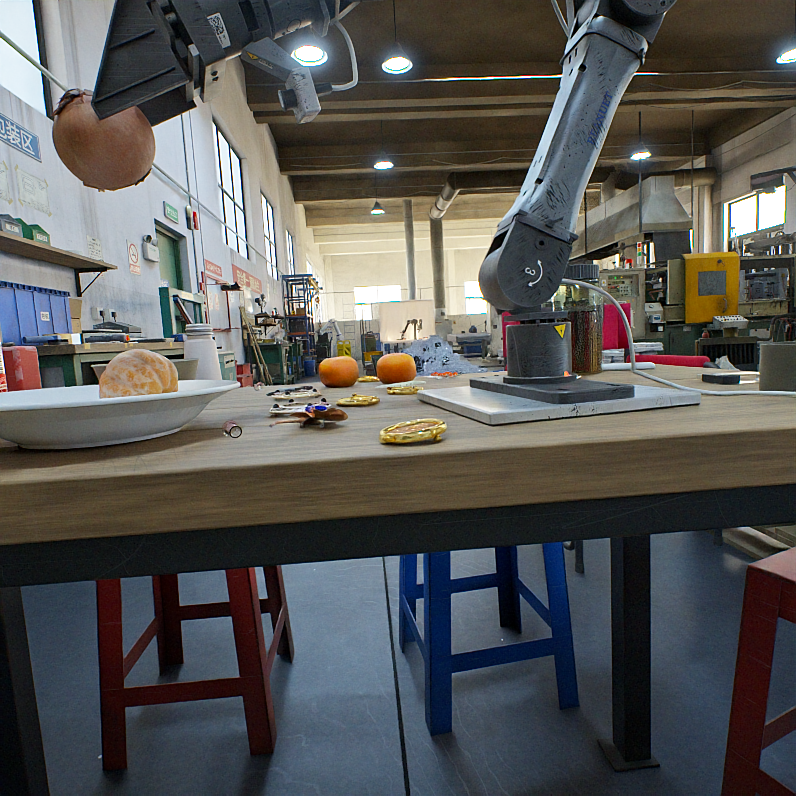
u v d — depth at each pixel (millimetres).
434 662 1028
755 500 369
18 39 3326
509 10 8711
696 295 8433
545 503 359
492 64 10378
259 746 1011
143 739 1068
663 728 1019
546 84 10488
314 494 318
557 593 1072
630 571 898
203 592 1696
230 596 993
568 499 329
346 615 1504
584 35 457
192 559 347
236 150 9361
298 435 401
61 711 1167
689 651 1252
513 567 1360
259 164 11112
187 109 465
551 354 472
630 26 455
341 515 320
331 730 1063
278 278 13548
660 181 12730
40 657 1381
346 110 10854
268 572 1295
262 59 437
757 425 341
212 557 348
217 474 312
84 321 3630
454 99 10468
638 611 907
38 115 3242
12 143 2967
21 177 3033
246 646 999
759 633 725
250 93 10135
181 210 5843
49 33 3570
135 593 1717
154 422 398
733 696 762
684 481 333
